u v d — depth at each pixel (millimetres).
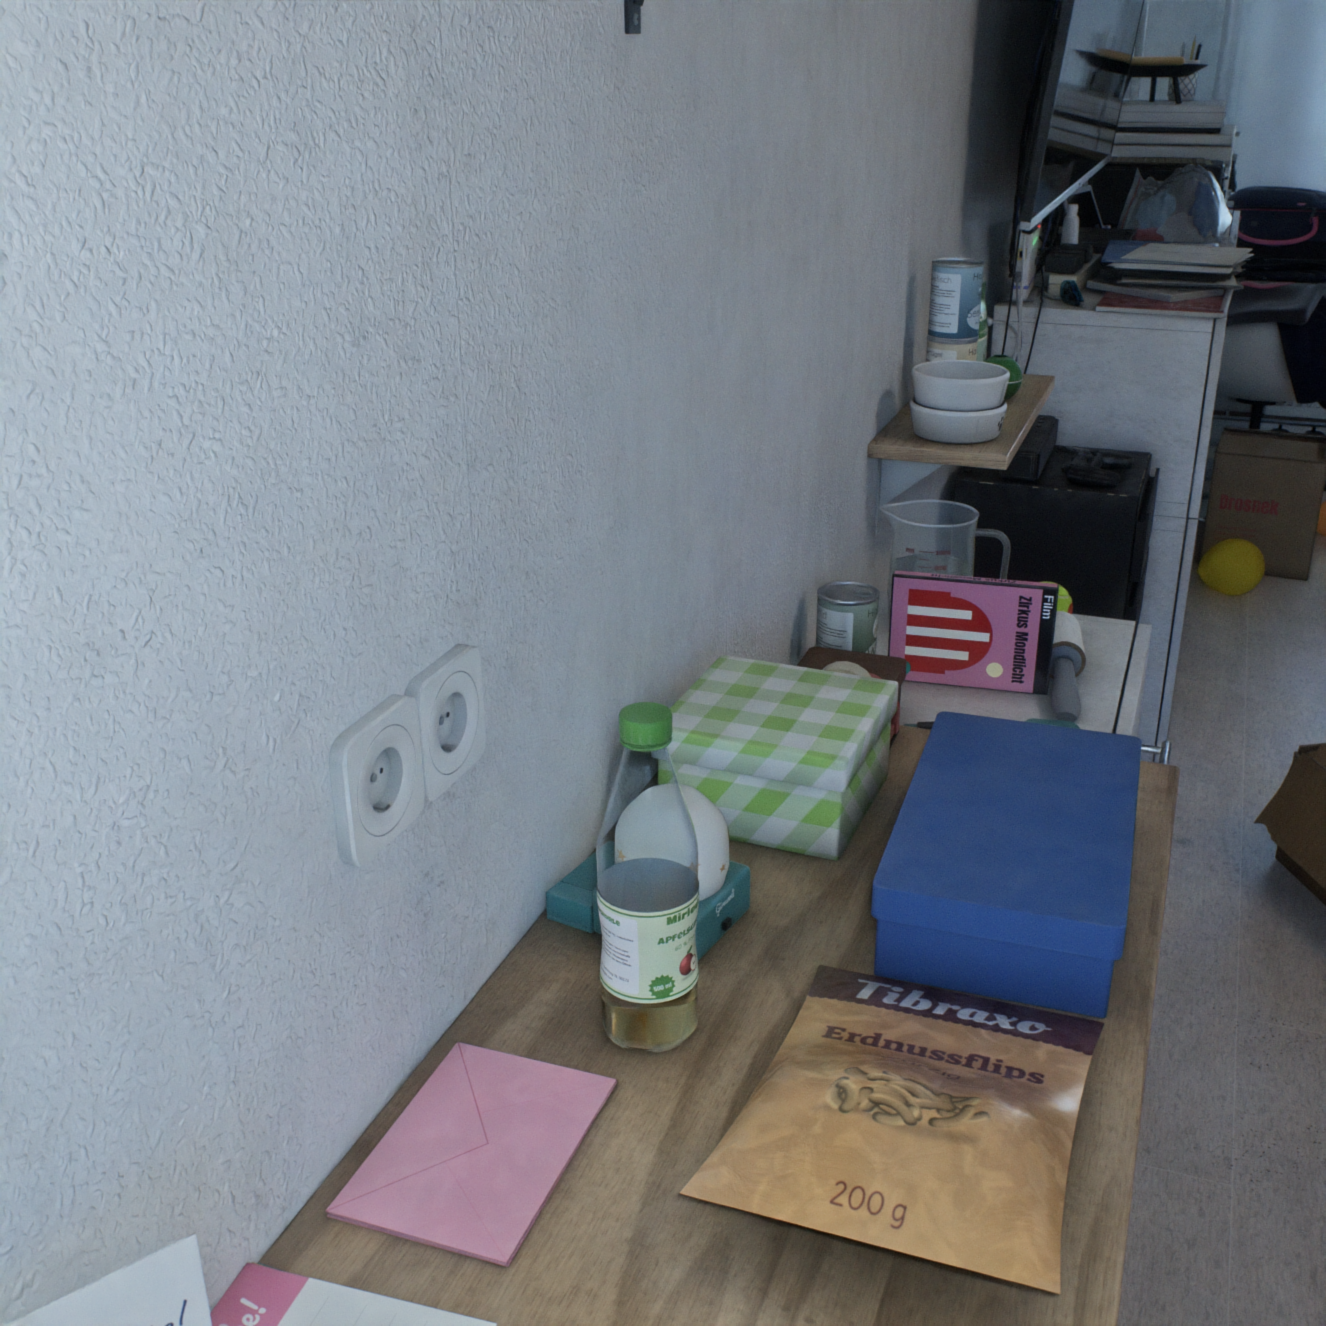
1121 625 1928
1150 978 1045
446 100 842
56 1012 636
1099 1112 916
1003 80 2684
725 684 1290
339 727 823
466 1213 837
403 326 830
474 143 879
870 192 1835
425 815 934
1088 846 1062
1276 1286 1929
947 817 1102
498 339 942
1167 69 3684
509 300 949
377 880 887
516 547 1008
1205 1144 2175
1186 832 3018
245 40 668
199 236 656
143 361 633
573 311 1045
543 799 1111
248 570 724
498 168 911
